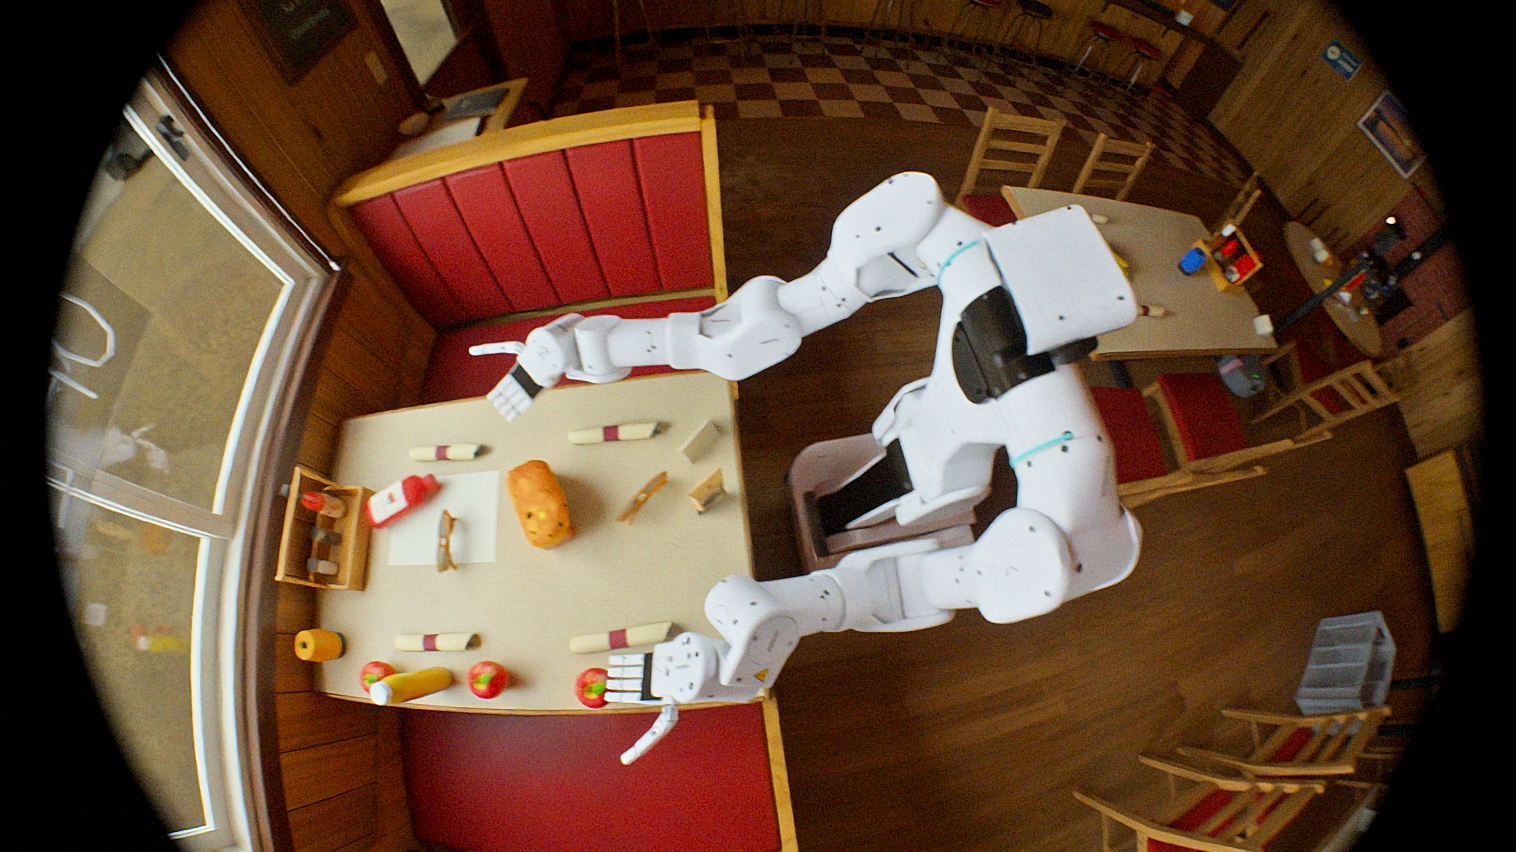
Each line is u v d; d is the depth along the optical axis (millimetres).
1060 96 3275
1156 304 1221
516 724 974
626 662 640
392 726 910
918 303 2098
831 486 1214
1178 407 1410
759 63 3060
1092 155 1587
